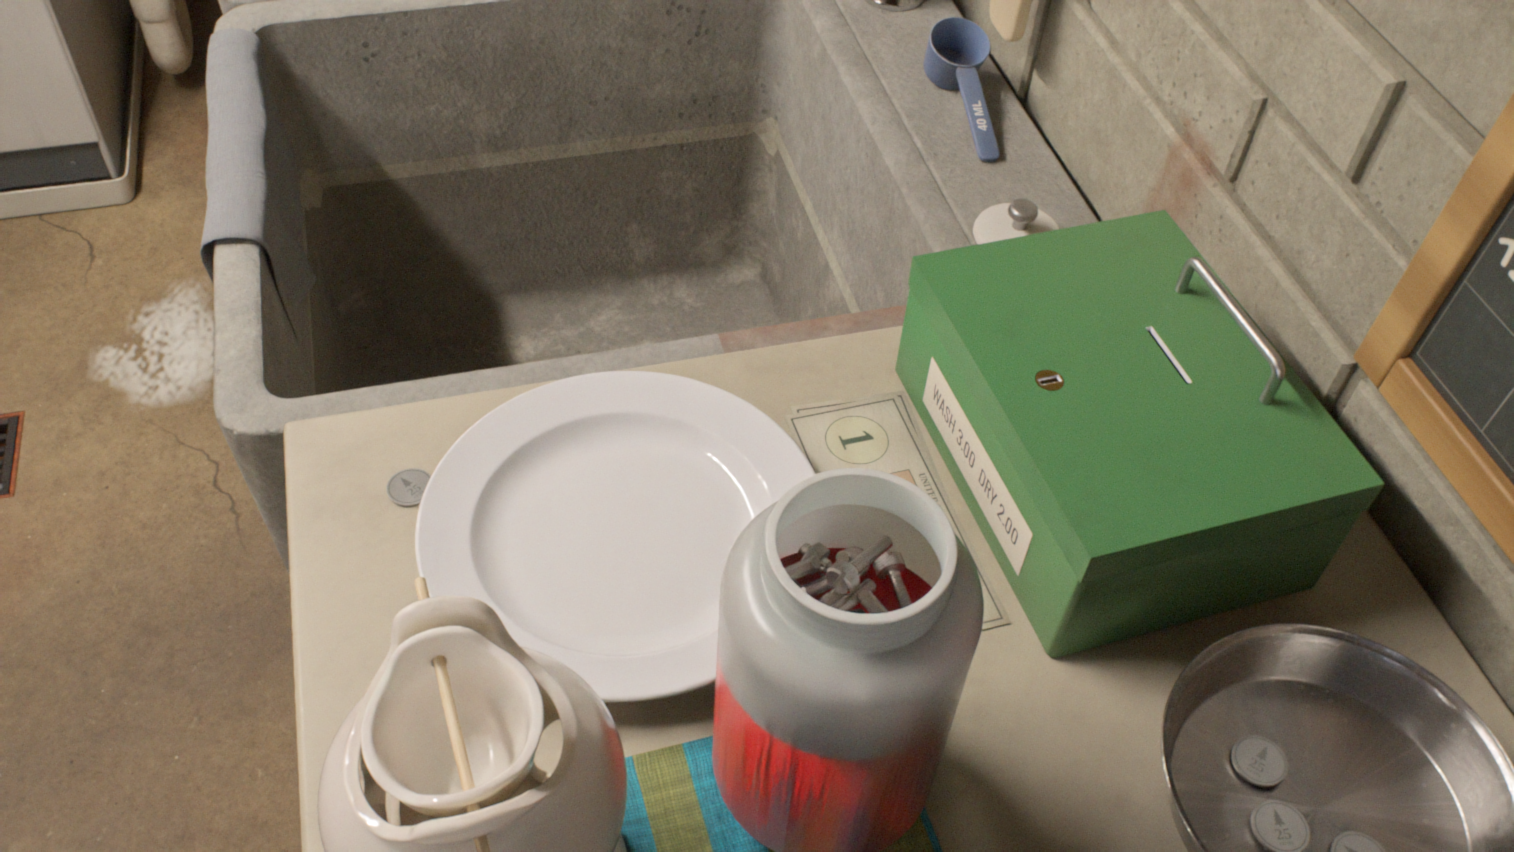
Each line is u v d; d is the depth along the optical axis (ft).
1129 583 1.944
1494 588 2.060
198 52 8.093
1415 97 2.067
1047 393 2.054
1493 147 1.758
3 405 6.153
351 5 3.422
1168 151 2.765
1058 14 3.135
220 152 2.974
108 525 5.731
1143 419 2.027
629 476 2.233
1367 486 1.959
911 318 2.317
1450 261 1.857
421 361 4.077
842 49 3.393
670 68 3.778
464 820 1.316
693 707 1.974
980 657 2.055
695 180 4.085
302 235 3.541
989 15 3.499
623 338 4.184
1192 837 1.729
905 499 1.563
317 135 3.638
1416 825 1.860
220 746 5.073
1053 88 3.217
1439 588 2.181
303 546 2.134
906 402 2.403
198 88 7.850
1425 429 1.946
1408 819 1.865
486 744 1.522
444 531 2.088
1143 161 2.867
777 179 4.035
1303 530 1.996
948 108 3.243
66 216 7.044
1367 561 2.214
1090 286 2.224
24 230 6.955
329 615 2.050
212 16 8.359
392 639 1.493
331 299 3.903
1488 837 1.815
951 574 1.470
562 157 3.898
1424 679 1.914
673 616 2.052
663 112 3.878
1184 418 2.033
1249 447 1.999
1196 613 2.096
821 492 1.570
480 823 1.318
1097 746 1.962
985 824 1.873
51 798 4.904
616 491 2.211
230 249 2.785
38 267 6.775
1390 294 2.183
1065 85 3.156
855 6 3.532
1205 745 1.928
